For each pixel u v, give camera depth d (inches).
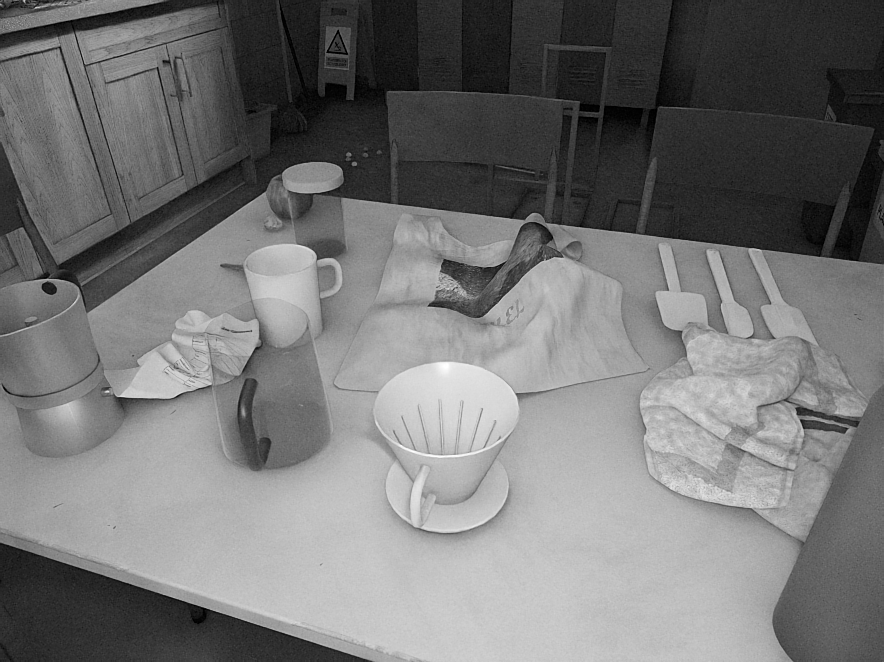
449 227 41.00
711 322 31.73
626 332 31.04
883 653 16.08
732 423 24.36
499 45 157.61
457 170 134.49
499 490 22.20
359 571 20.11
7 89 77.22
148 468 23.79
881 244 70.52
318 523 21.66
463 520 21.14
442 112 62.64
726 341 28.38
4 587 53.50
